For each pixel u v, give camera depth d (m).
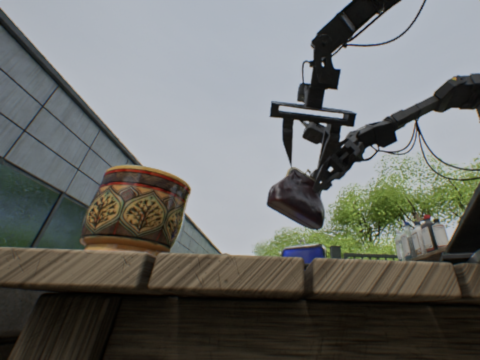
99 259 0.172
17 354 0.178
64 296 0.199
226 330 0.206
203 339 0.202
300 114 0.450
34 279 0.164
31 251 0.172
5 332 0.230
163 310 0.211
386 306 0.223
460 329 0.217
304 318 0.214
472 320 0.221
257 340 0.204
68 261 0.170
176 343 0.200
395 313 0.220
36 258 0.170
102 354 0.195
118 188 0.238
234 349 0.200
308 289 0.197
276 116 0.424
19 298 0.240
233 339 0.203
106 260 0.172
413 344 0.209
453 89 0.623
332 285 0.173
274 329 0.208
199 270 0.173
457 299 0.190
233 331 0.206
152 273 0.170
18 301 0.239
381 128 0.621
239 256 0.179
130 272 0.169
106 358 0.192
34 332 0.185
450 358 0.205
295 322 0.212
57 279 0.164
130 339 0.199
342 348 0.205
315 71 0.411
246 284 0.170
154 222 0.237
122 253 0.175
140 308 0.210
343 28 0.386
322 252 0.464
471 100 0.658
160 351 0.196
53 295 0.199
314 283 0.174
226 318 0.210
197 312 0.211
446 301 0.207
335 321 0.214
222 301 0.217
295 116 0.426
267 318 0.212
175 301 0.215
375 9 0.385
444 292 0.175
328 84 0.416
